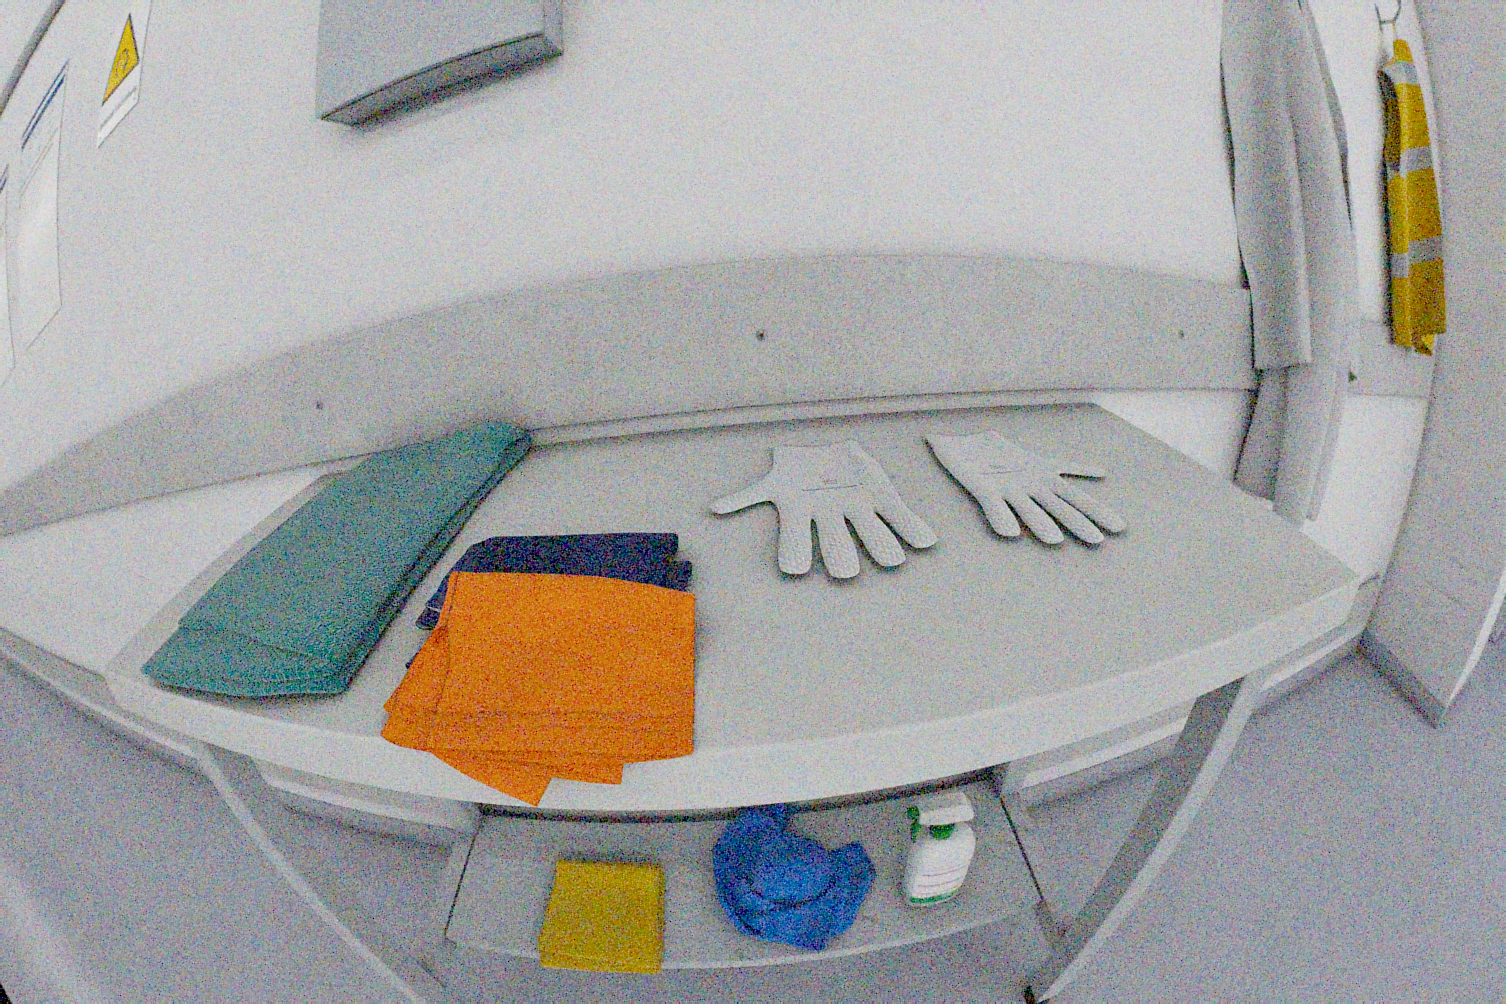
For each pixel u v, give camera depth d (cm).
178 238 45.1
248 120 41.8
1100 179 54.9
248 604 28.4
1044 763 89.0
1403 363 63.9
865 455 50.1
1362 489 77.5
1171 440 68.7
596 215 54.5
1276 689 97.8
